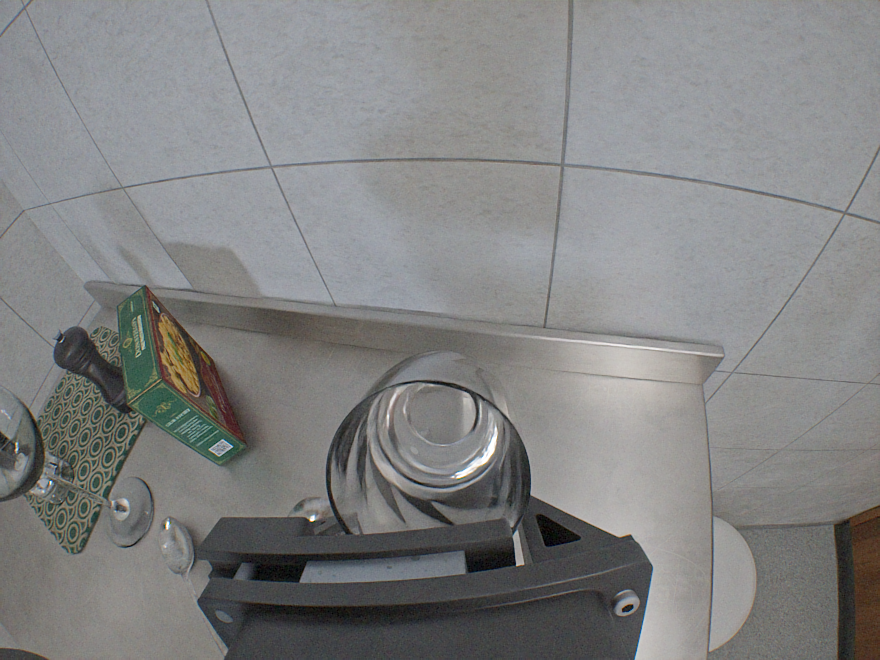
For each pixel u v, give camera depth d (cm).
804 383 31.7
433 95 19.7
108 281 46.0
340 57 18.5
